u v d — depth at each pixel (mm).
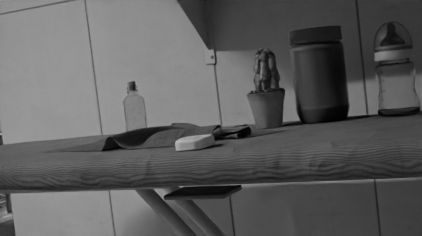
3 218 5128
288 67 1202
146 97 1343
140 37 1335
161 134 918
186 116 1307
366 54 1137
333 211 1194
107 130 1395
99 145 1003
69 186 810
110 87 1380
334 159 653
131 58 1349
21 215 1528
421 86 1103
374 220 1162
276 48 1209
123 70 1361
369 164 638
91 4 1379
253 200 1262
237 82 1250
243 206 1273
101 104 1395
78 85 1416
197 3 1235
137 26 1335
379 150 635
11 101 1504
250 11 1223
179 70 1303
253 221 1267
